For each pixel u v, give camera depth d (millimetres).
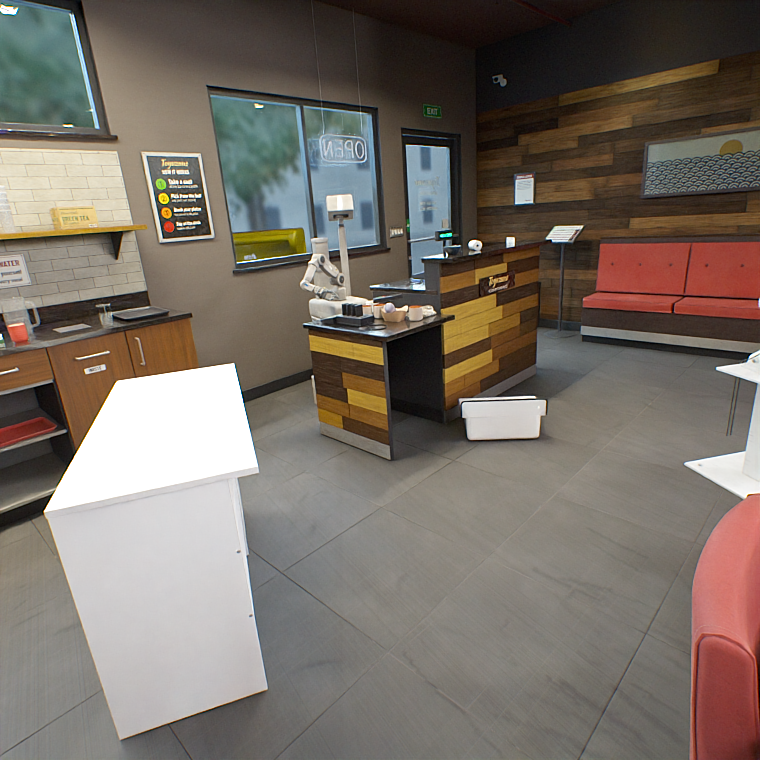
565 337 5207
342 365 2956
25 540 2401
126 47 3018
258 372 4089
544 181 5260
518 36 5036
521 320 3824
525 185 5392
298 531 2310
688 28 4093
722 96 4064
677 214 4506
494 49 5239
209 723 1448
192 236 3485
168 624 1365
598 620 1699
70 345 2541
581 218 5100
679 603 1744
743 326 4023
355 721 1422
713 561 762
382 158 4676
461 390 3383
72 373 2570
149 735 1427
